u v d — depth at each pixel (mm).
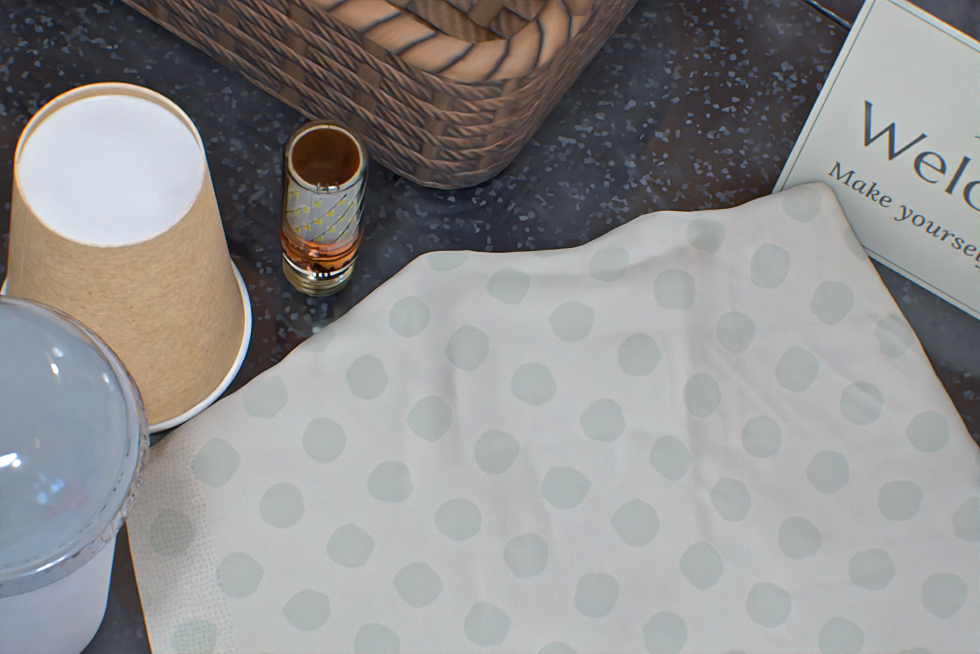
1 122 945
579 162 959
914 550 885
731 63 984
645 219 923
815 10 999
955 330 942
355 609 866
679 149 966
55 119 826
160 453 881
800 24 995
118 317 833
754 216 924
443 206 946
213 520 876
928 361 921
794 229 923
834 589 886
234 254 930
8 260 865
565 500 877
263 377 886
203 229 826
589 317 903
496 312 902
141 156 823
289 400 885
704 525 883
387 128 911
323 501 884
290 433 885
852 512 897
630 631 872
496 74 842
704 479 889
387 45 843
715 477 892
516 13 976
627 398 891
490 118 879
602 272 913
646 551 871
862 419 909
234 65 951
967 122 898
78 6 970
